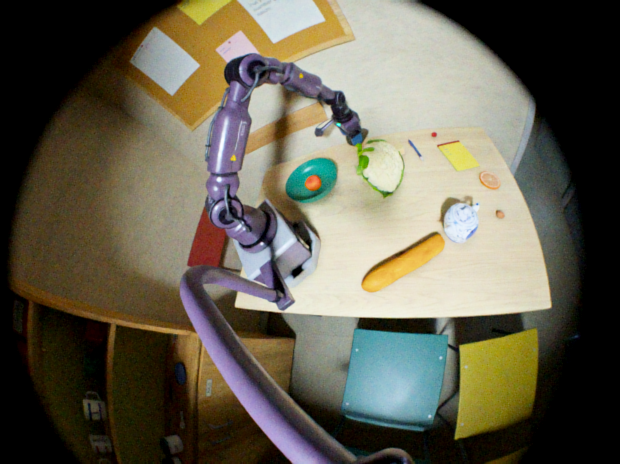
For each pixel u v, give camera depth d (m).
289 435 0.073
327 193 0.631
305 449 0.067
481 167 0.395
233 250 1.247
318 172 0.721
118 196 0.577
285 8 0.209
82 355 0.391
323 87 0.340
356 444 0.894
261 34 0.304
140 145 0.625
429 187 0.485
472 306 0.346
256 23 0.260
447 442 0.625
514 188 0.319
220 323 0.129
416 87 0.413
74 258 0.416
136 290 0.673
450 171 0.456
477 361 0.460
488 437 0.481
